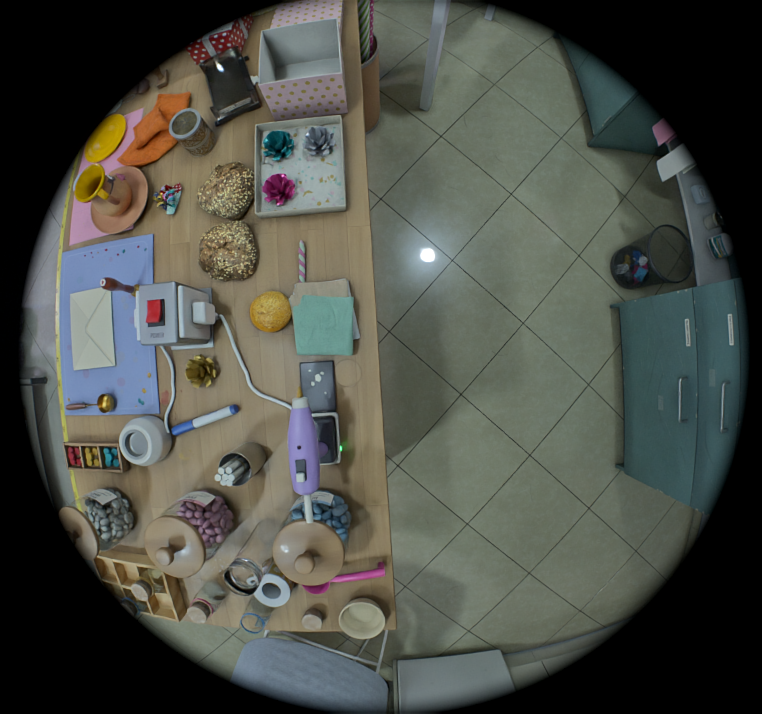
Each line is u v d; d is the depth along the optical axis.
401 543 1.475
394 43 1.475
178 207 0.575
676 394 1.077
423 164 1.475
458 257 1.475
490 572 1.475
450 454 1.475
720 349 0.869
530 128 1.475
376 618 0.567
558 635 1.475
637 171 1.475
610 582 1.475
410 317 1.475
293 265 0.575
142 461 0.523
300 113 0.559
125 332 0.572
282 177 0.549
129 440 0.533
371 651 1.475
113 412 0.572
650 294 1.475
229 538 0.575
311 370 0.567
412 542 1.475
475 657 1.398
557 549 1.475
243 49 0.575
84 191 0.489
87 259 0.572
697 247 1.197
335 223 0.575
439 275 1.477
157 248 0.575
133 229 0.575
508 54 1.475
